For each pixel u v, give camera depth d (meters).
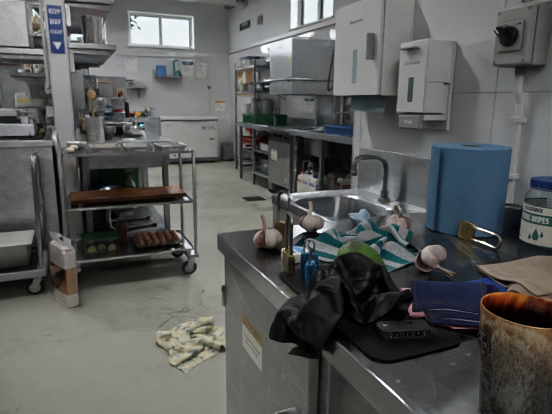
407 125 1.338
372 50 1.420
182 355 2.086
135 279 3.038
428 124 1.390
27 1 7.811
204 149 8.735
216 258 3.460
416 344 0.562
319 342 0.582
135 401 1.808
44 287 2.893
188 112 9.245
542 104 1.061
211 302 2.703
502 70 1.152
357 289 0.648
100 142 3.219
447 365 0.523
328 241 0.913
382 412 0.491
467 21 1.240
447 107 1.314
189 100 9.205
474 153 0.986
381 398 0.491
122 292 2.830
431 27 1.364
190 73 9.105
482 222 1.016
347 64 1.564
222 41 9.231
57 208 3.214
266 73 7.645
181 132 8.500
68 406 1.775
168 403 1.798
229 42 9.255
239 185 6.473
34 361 2.077
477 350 0.555
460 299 0.657
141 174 4.858
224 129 9.610
